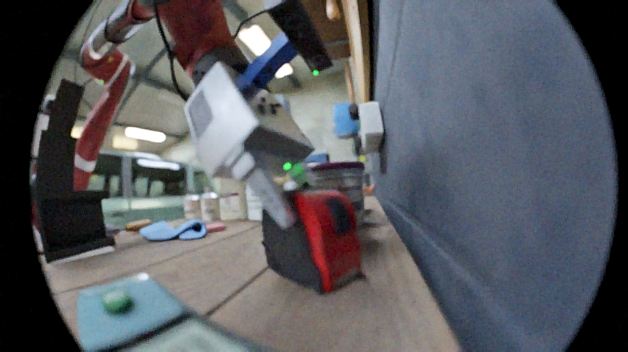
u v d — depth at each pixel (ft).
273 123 0.430
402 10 0.327
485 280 0.187
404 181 0.830
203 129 0.390
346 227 0.415
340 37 2.246
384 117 1.177
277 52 0.493
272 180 0.405
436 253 0.429
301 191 0.449
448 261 0.345
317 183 0.922
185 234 0.901
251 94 0.434
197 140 0.398
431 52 0.284
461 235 0.291
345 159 10.974
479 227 0.226
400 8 0.328
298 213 0.413
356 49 1.315
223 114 0.369
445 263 0.361
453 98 0.262
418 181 0.595
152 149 14.360
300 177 0.639
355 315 0.284
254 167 0.372
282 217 0.382
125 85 0.745
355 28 0.928
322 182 0.914
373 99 1.640
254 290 0.397
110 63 0.442
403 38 0.412
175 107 9.663
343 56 2.763
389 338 0.205
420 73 0.386
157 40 3.839
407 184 0.772
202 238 0.936
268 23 5.842
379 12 0.534
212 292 0.365
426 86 0.374
